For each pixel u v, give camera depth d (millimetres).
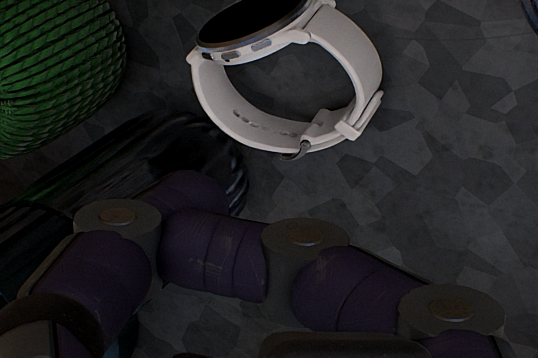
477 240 500
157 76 536
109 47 516
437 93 476
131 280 271
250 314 579
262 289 280
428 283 266
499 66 458
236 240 281
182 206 296
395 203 510
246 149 533
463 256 507
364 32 478
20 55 479
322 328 269
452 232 504
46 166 595
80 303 255
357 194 517
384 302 258
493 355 240
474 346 241
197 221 286
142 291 275
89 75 505
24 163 601
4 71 478
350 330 262
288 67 502
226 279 281
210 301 587
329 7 465
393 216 514
